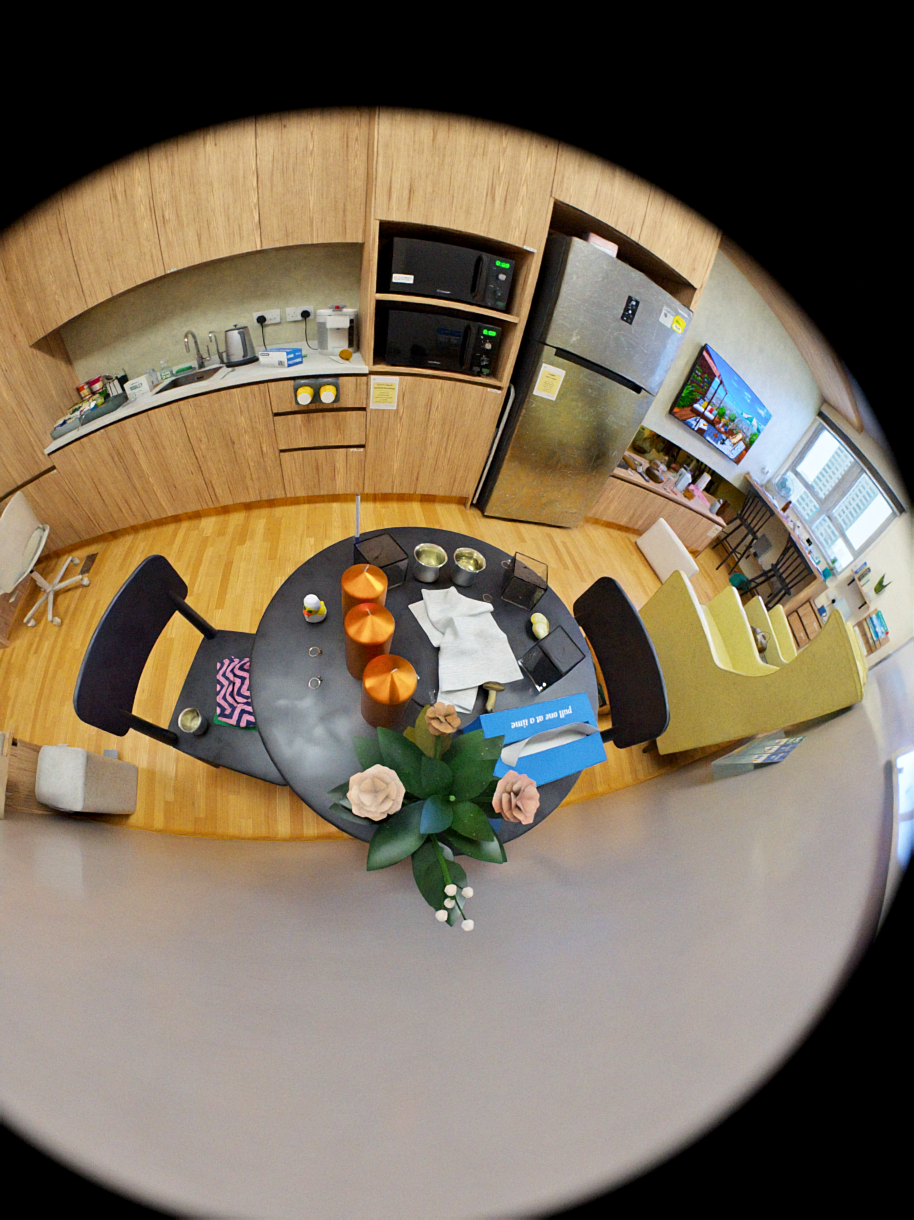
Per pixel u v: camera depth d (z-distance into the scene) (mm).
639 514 1640
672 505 1470
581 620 756
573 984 95
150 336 843
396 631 583
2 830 349
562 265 332
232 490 1556
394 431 1307
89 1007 63
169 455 1246
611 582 631
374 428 1289
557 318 576
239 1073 55
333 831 1102
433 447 1395
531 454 1296
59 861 308
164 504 1537
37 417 732
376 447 1397
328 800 466
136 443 1115
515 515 1722
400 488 1659
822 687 263
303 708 522
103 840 590
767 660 923
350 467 1509
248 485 1543
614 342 577
